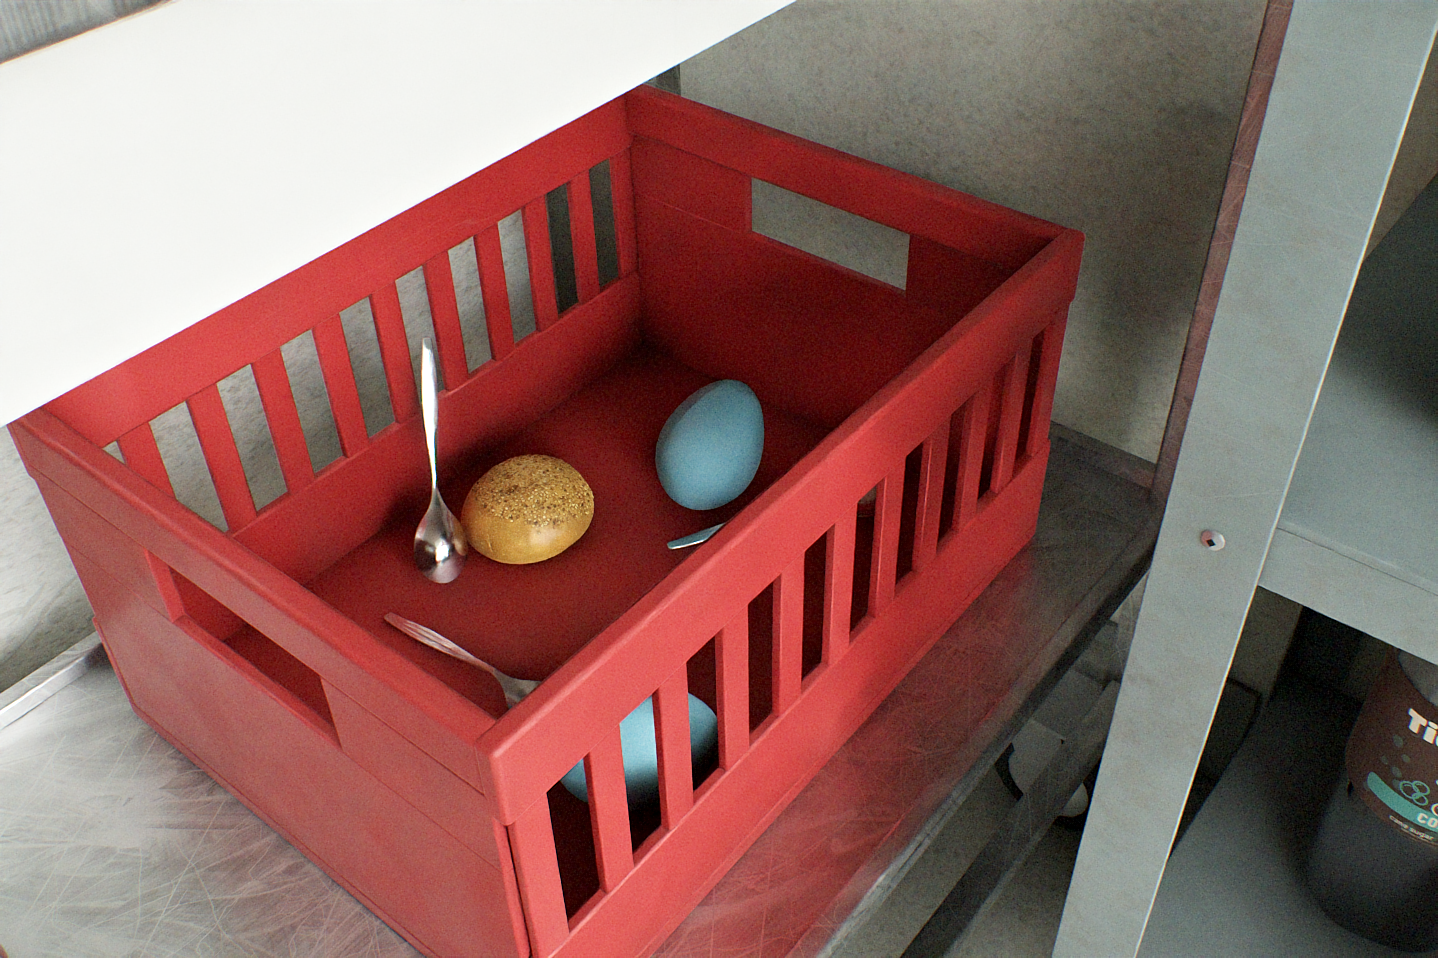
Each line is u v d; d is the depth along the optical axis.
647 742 0.611
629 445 0.853
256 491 0.887
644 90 0.802
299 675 0.716
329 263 0.685
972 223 0.697
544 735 0.458
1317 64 0.357
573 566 0.773
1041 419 0.731
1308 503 0.445
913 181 0.713
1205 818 0.839
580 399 0.889
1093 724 0.886
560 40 0.326
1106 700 0.901
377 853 0.571
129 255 0.259
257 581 0.501
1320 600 0.446
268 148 0.274
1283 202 0.382
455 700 0.456
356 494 0.771
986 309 0.622
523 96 0.324
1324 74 0.357
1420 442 0.467
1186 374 0.755
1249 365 0.415
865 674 0.673
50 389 0.257
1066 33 0.800
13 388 0.251
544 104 0.330
